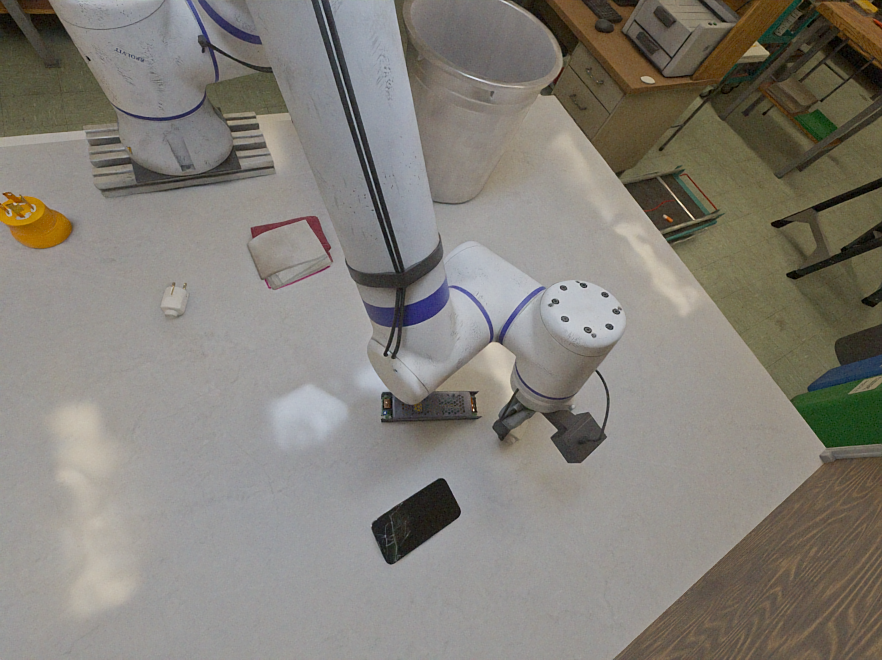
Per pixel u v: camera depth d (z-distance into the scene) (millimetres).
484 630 559
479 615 565
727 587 614
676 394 829
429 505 607
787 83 2966
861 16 2540
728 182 2797
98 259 662
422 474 633
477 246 515
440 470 643
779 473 802
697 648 528
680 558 673
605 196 1073
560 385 455
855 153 3545
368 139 261
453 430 678
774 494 777
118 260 669
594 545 648
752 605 556
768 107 3536
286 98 259
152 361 611
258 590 518
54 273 635
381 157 270
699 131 3029
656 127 1999
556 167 1078
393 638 530
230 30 568
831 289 2517
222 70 639
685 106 1937
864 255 2800
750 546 685
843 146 3551
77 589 477
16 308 598
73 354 589
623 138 1947
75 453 536
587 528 658
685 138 2929
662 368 851
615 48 1686
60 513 504
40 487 511
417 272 334
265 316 688
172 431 575
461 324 433
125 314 633
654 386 824
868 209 3126
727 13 1615
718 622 555
